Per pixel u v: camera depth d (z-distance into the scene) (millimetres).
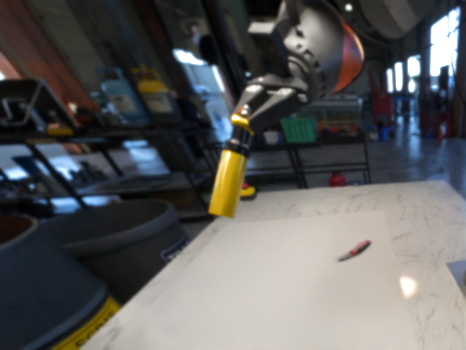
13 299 714
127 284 1206
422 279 802
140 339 609
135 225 1476
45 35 5046
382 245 973
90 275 951
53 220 1229
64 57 5271
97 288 945
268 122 399
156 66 7776
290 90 411
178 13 9252
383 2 407
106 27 2378
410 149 5988
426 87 10148
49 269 797
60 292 813
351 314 677
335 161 5009
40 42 4973
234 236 1030
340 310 689
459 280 782
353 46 517
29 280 745
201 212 2723
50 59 5099
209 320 659
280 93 406
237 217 1182
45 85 2234
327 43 468
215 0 4377
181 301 717
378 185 1570
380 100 6838
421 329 636
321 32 462
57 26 5285
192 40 6168
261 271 834
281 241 997
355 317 668
